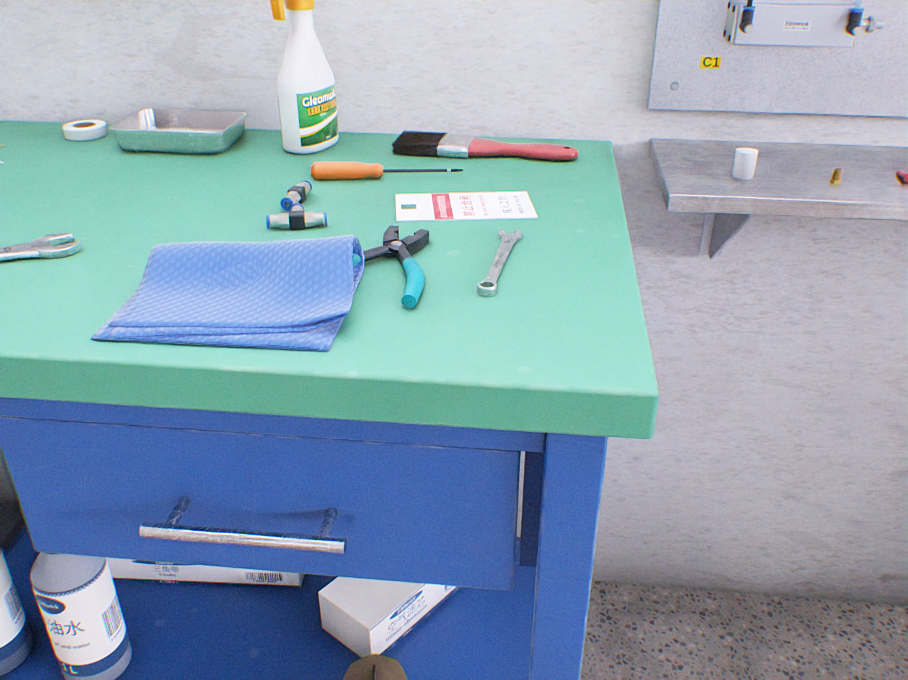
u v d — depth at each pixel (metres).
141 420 0.660
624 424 0.568
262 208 0.851
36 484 0.715
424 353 0.597
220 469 0.685
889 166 0.980
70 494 0.717
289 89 0.971
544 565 0.677
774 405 1.263
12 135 1.080
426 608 1.168
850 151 1.032
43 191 0.893
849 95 1.013
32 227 0.804
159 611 1.186
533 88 1.068
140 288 0.671
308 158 0.999
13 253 0.732
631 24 1.018
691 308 1.198
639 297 0.678
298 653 1.123
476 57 1.057
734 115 1.058
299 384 0.580
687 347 1.229
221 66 1.097
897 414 1.248
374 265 0.729
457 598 1.209
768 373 1.236
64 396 0.608
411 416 0.584
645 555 1.438
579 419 0.570
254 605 1.196
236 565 0.738
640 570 1.456
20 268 0.721
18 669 1.099
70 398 0.608
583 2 1.011
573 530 0.655
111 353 0.595
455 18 1.036
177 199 0.873
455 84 1.076
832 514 1.352
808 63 1.000
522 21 1.030
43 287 0.689
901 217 0.879
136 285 0.693
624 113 1.072
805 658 1.338
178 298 0.657
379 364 0.584
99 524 0.731
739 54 1.003
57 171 0.952
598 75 1.052
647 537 1.418
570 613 0.701
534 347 0.605
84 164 0.975
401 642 1.140
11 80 1.137
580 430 0.574
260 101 1.115
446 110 1.094
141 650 1.127
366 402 0.582
